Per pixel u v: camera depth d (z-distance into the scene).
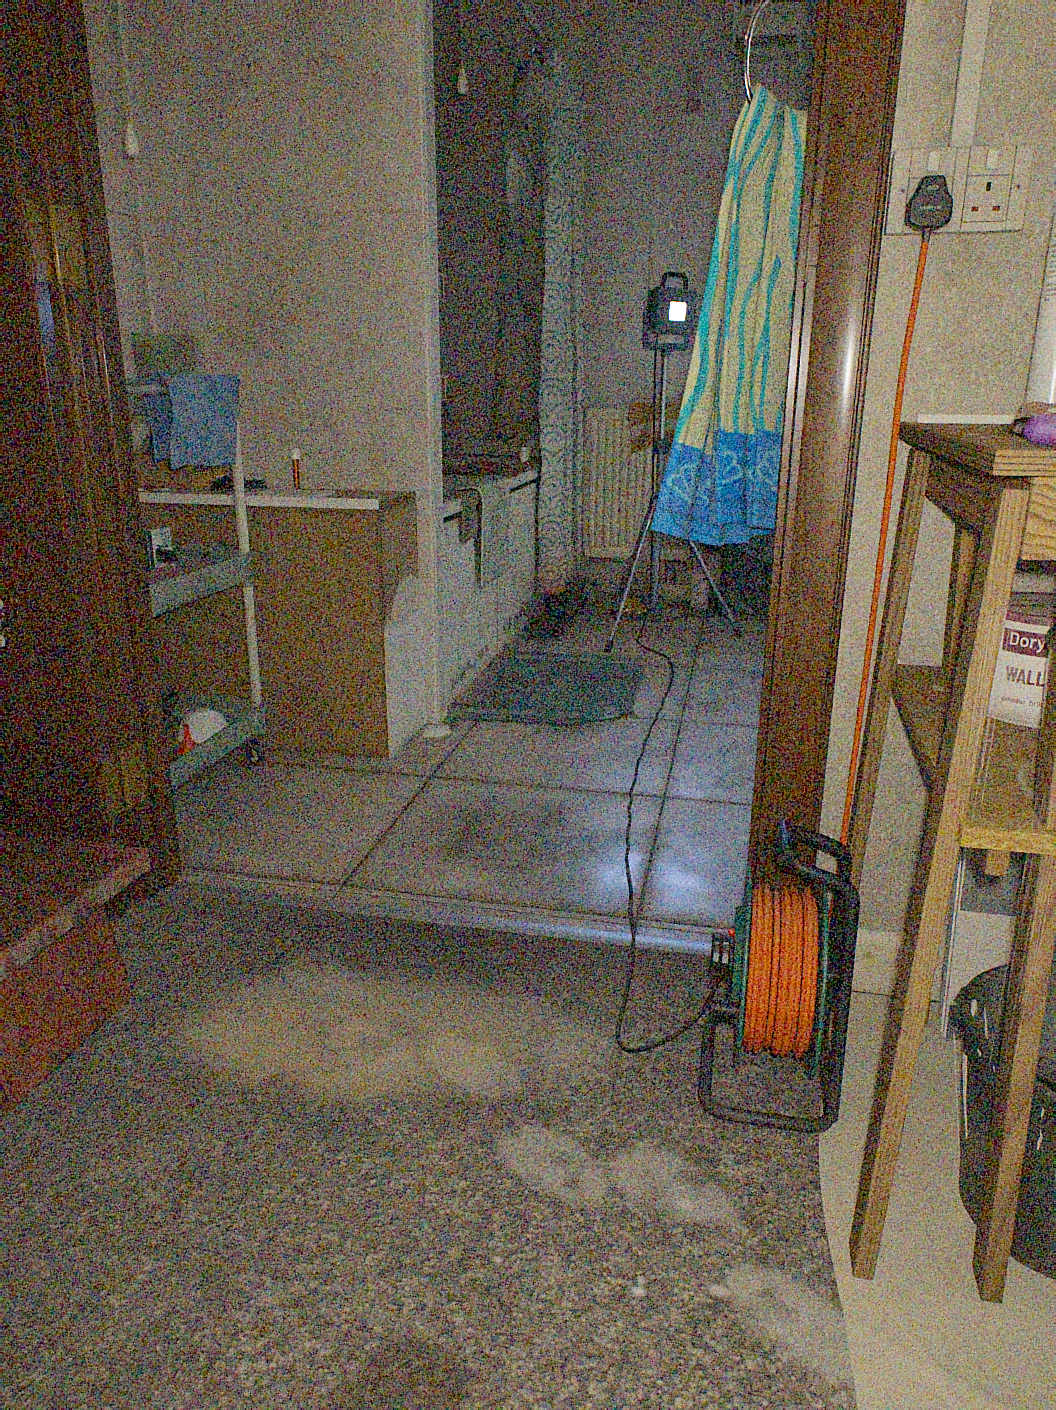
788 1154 1.151
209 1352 0.914
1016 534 0.753
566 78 3.404
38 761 1.559
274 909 1.680
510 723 2.597
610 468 3.986
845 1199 1.086
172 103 2.260
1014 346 1.180
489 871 1.813
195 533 2.285
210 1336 0.930
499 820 2.024
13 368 1.374
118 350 1.519
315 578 2.255
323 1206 1.077
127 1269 0.999
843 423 1.231
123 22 2.229
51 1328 0.937
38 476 1.418
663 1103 1.232
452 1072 1.284
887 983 1.447
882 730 1.270
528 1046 1.336
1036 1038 0.873
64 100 1.365
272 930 1.616
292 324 2.353
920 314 1.191
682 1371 0.899
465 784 2.204
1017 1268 1.002
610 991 1.458
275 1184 1.106
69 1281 0.986
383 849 1.897
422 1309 0.958
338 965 1.520
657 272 3.782
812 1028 1.178
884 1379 0.890
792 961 1.143
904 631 1.307
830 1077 1.177
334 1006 1.420
